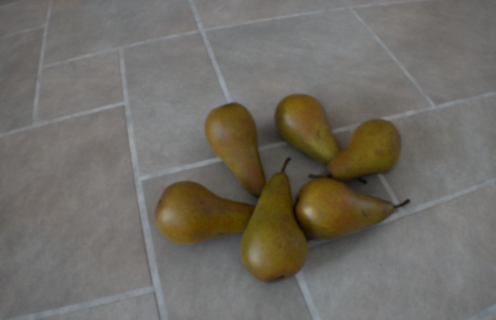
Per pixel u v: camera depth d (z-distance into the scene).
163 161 0.573
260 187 0.520
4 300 0.429
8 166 0.559
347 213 0.457
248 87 0.675
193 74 0.695
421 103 0.663
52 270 0.460
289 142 0.573
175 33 0.775
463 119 0.643
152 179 0.552
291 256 0.421
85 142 0.593
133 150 0.586
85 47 0.748
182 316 0.435
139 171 0.561
